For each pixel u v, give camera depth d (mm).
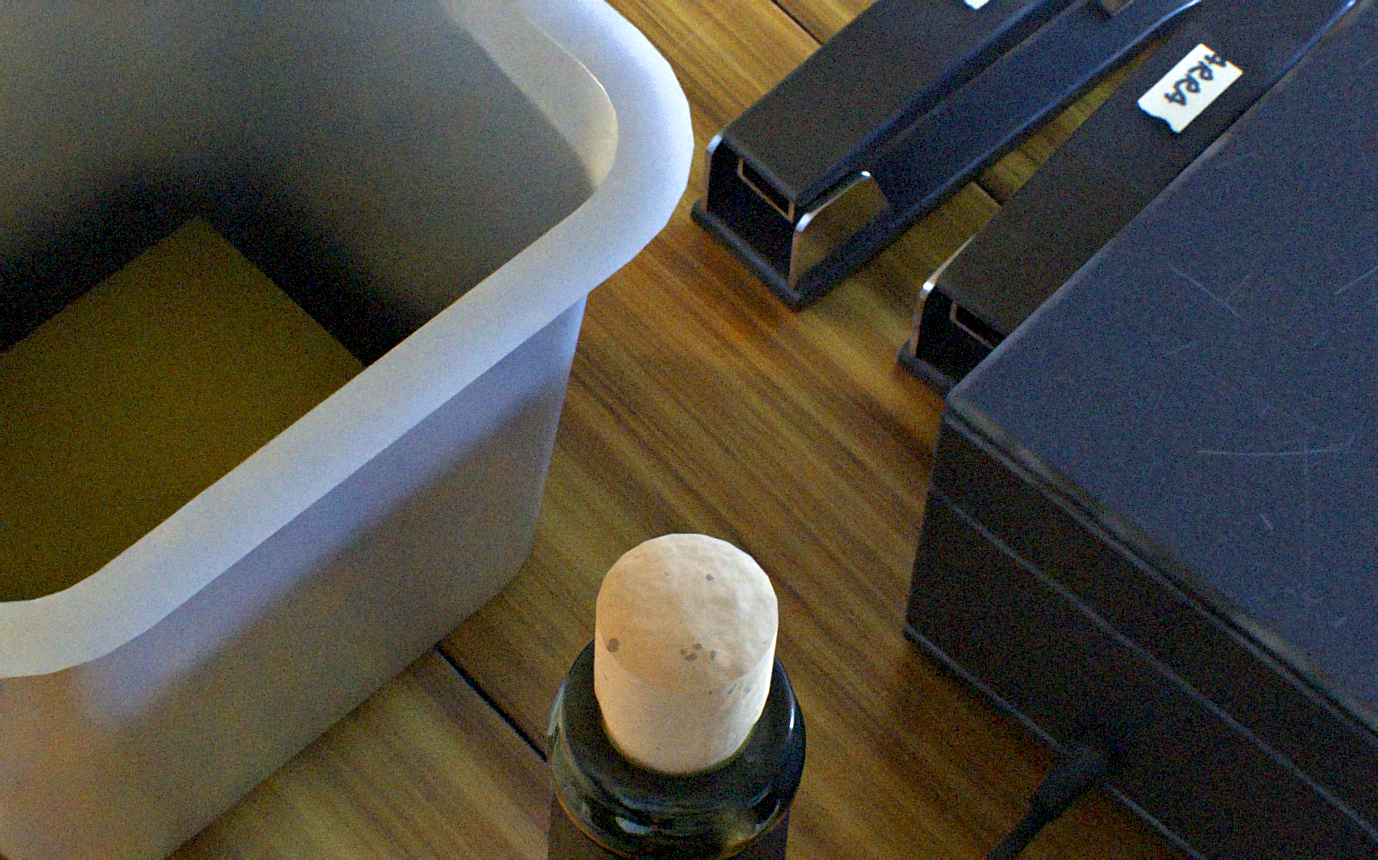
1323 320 757
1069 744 794
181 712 739
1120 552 738
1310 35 858
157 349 831
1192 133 846
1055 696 795
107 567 665
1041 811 786
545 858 805
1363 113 782
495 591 822
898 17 860
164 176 856
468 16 741
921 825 811
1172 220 768
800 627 834
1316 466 741
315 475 675
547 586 837
